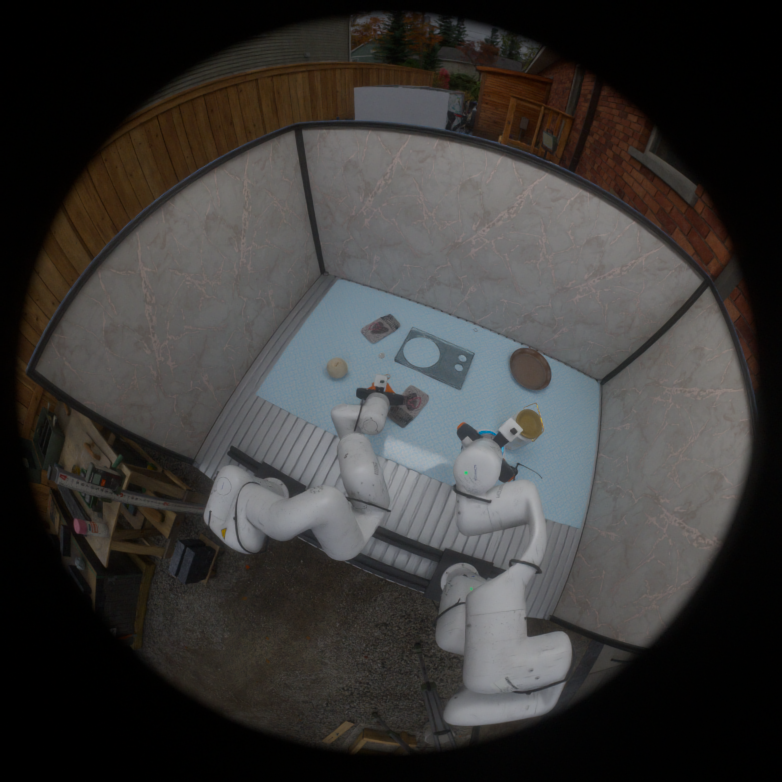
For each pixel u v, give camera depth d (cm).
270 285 99.1
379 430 73.7
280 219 85.8
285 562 134.6
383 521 82.9
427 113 183.0
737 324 41.1
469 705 16.9
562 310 89.9
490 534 81.5
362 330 113.7
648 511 50.0
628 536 53.4
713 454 31.2
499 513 35.6
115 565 85.3
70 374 32.4
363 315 119.3
